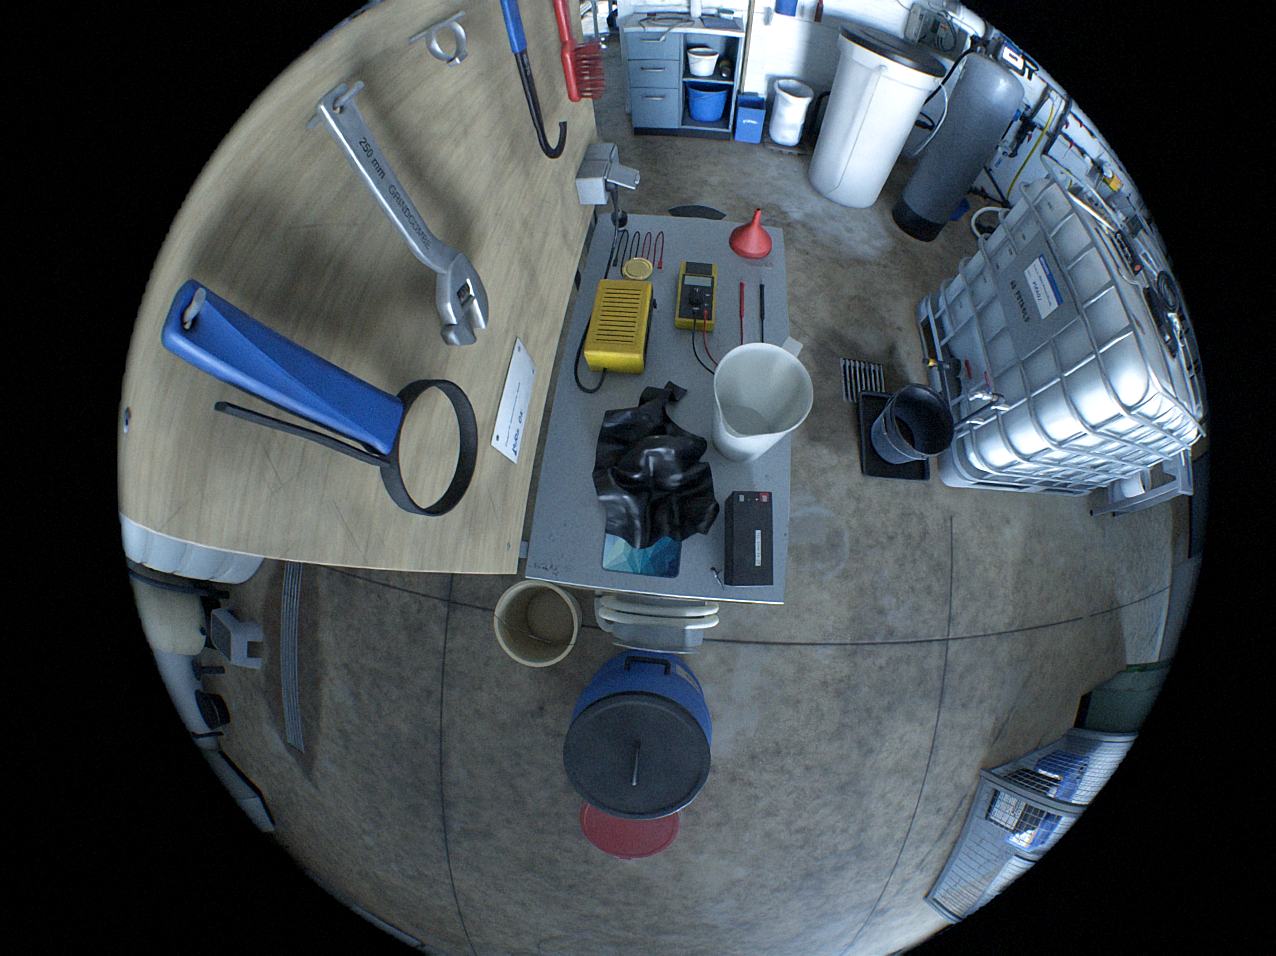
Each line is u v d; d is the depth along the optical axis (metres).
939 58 1.323
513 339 0.500
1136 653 1.258
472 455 0.328
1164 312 0.579
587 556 0.713
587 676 1.429
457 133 0.271
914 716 1.349
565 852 1.205
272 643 1.399
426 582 1.517
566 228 0.632
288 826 1.009
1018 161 1.783
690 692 0.989
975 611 1.458
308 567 1.518
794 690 1.406
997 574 1.497
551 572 0.706
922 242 2.005
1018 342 1.091
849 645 1.447
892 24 1.212
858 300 1.866
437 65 0.199
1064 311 0.838
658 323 0.836
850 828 1.213
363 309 0.228
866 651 1.437
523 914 1.064
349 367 0.225
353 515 0.242
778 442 0.767
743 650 1.453
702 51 1.704
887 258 1.953
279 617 1.441
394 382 0.278
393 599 1.494
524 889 1.124
